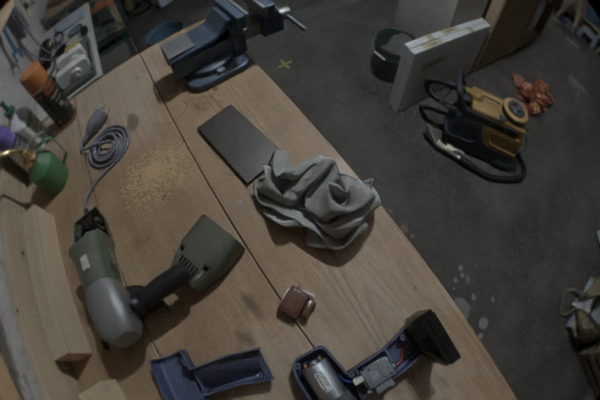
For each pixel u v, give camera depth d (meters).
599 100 1.789
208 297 0.455
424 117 1.657
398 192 1.487
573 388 0.988
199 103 0.598
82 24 0.958
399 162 1.549
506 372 1.110
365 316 0.437
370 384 0.361
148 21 2.196
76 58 0.745
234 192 0.519
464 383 0.383
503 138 1.315
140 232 0.498
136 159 0.555
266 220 0.499
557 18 2.341
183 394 0.393
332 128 1.638
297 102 1.715
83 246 0.402
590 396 0.930
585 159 1.538
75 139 0.589
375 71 1.776
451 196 1.469
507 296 1.257
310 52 1.881
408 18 1.560
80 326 0.427
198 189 0.524
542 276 1.274
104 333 0.339
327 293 0.452
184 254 0.437
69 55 0.755
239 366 0.400
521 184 1.480
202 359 0.418
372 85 1.754
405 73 1.386
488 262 1.330
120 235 0.497
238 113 0.572
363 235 0.483
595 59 2.072
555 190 1.457
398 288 0.450
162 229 0.499
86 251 0.397
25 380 0.280
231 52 0.611
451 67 1.568
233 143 0.546
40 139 0.566
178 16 2.173
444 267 1.337
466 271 1.322
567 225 1.368
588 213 1.385
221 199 0.515
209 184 0.527
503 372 1.112
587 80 1.888
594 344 0.973
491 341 1.182
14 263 0.392
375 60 1.705
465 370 0.391
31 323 0.361
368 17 2.042
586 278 1.232
